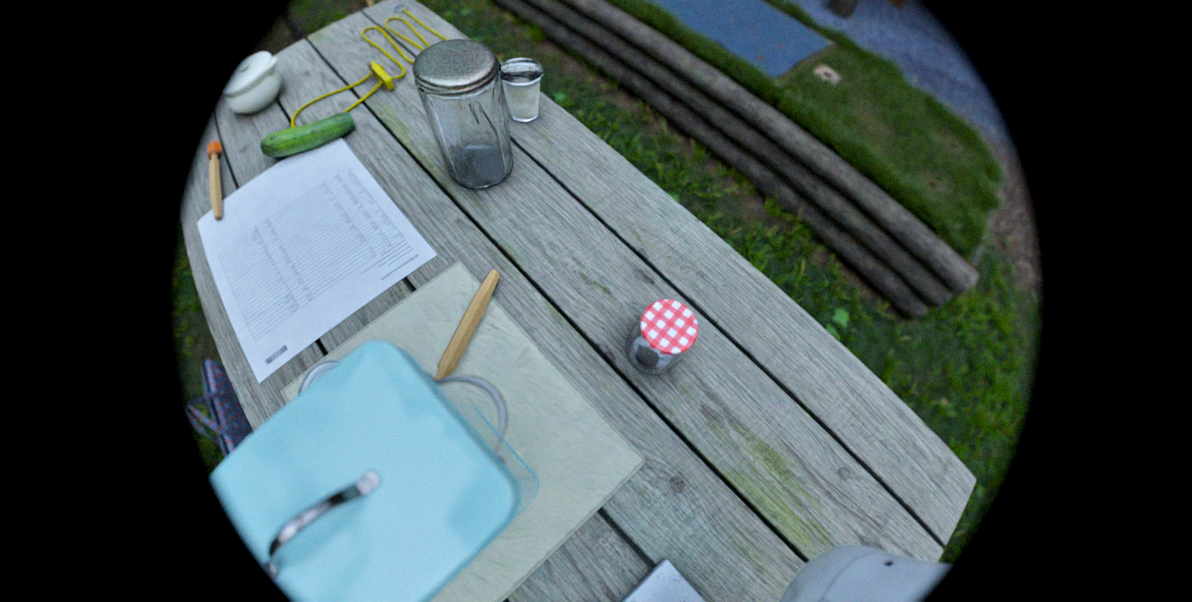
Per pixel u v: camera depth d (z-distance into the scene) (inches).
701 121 65.07
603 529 16.67
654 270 23.16
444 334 19.73
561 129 26.96
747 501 17.92
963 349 56.43
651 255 23.15
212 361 34.97
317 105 26.16
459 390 18.61
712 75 57.78
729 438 18.96
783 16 67.98
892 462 19.11
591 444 18.17
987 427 50.85
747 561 16.55
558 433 18.23
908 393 51.71
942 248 47.35
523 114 26.23
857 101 58.33
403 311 20.02
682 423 19.06
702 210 62.42
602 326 20.86
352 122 24.57
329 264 20.73
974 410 51.01
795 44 63.63
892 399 20.69
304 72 27.81
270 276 20.02
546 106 27.87
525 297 21.13
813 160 53.50
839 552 10.23
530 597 15.17
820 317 56.12
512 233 22.83
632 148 65.73
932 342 56.35
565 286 21.67
